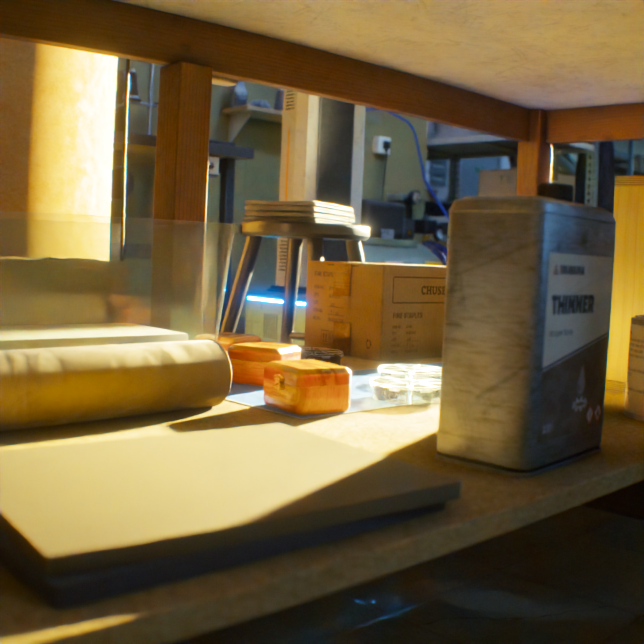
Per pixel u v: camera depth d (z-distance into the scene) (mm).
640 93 1874
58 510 484
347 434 854
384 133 4310
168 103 1438
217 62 1496
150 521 476
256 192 3777
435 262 4118
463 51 1616
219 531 472
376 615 874
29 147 1632
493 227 713
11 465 577
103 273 1390
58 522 463
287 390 949
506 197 712
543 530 1178
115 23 1348
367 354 1492
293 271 2001
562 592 945
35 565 425
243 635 812
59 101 1668
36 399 776
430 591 945
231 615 440
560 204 709
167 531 461
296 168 2535
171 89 1430
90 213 1779
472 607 901
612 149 4409
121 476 568
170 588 438
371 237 3897
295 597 471
